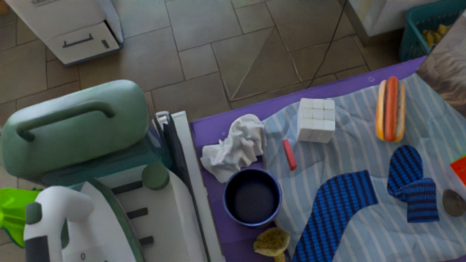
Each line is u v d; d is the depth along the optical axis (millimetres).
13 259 1294
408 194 514
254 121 587
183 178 544
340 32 1638
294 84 1539
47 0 1227
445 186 543
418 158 560
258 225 464
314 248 514
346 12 1661
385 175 556
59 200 307
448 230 515
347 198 540
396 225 524
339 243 516
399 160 561
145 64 1621
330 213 534
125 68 1619
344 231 525
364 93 616
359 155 572
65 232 309
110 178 453
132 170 456
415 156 562
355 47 1600
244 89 1540
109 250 352
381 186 549
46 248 269
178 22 1711
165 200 438
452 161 558
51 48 1460
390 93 577
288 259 515
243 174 509
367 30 1529
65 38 1433
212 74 1579
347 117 600
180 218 428
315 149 580
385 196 543
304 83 1537
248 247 525
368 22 1500
